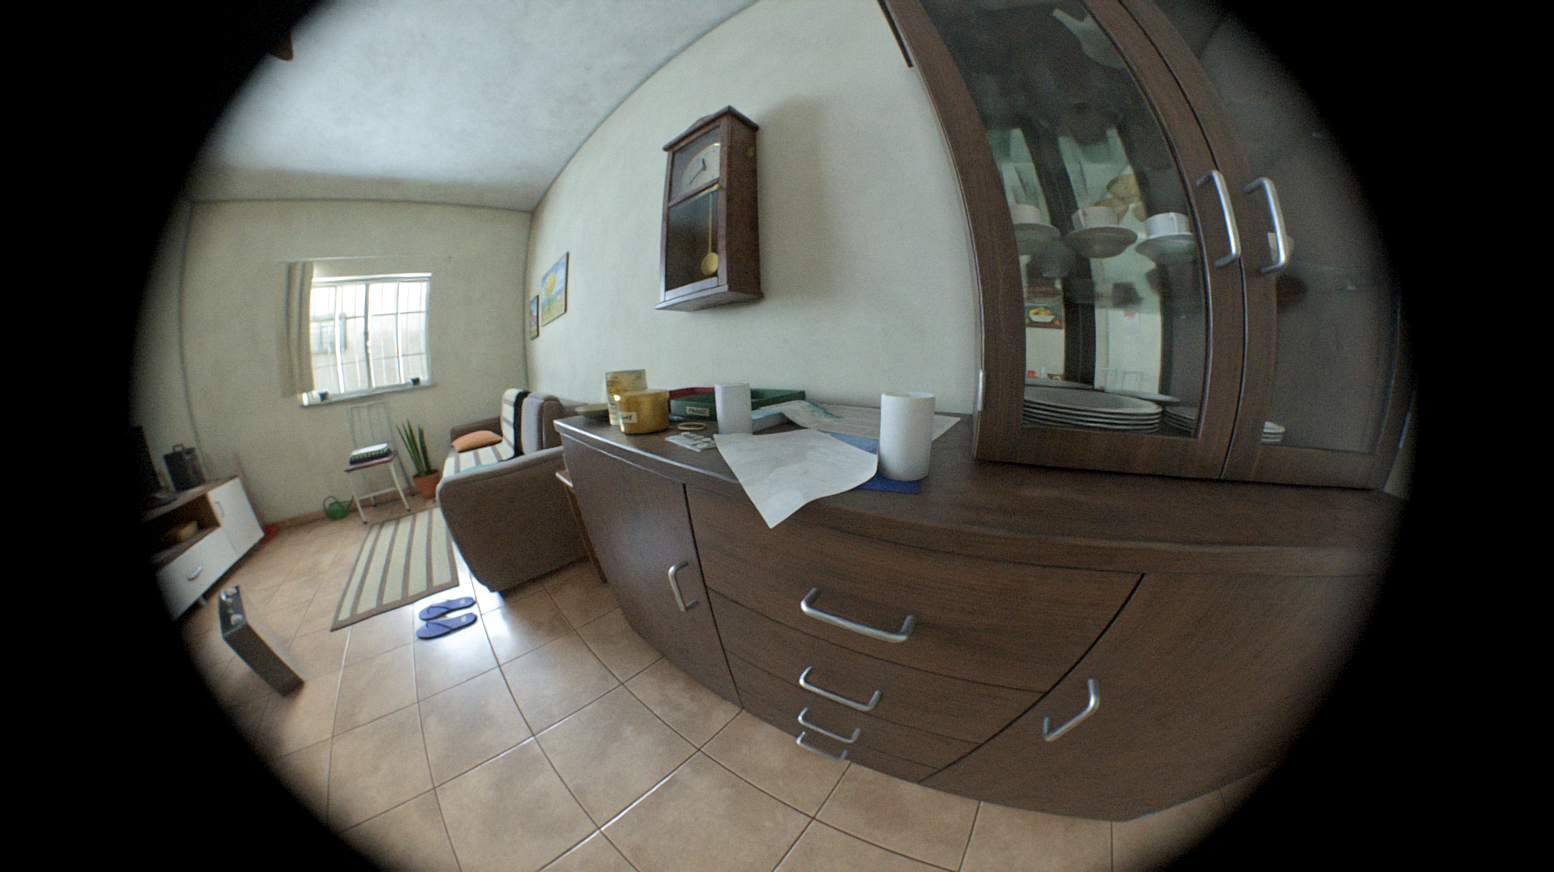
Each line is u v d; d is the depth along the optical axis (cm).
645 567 48.3
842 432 43.3
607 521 53.5
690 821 18.7
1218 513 7.9
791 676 32.6
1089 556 11.9
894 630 22.0
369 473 113.6
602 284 124.1
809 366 73.1
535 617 75.1
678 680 61.1
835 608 25.4
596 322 131.7
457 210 143.5
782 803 24.4
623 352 119.8
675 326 97.6
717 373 90.4
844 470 28.8
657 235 96.3
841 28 38.0
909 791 23.6
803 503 23.3
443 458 173.4
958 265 49.4
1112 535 11.5
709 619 40.1
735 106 66.0
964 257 48.3
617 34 50.9
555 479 102.3
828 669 28.0
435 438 167.4
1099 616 11.4
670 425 52.1
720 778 30.6
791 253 69.3
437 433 169.0
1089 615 11.9
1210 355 10.9
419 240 124.9
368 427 114.8
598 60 64.1
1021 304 22.4
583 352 145.6
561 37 42.2
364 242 84.6
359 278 92.2
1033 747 12.4
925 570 19.8
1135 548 9.9
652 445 39.6
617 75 78.7
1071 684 11.7
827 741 33.4
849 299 64.1
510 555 83.4
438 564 84.2
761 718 44.4
